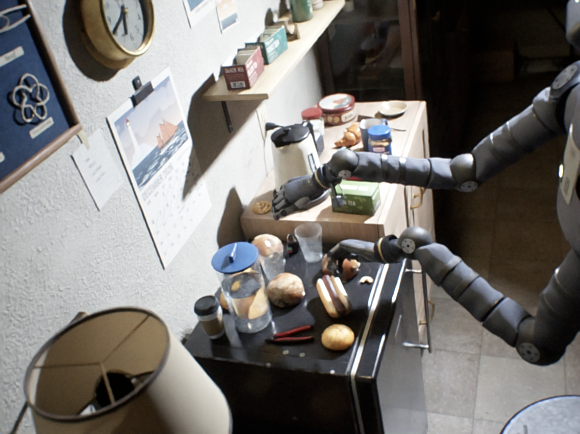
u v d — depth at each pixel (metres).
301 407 1.496
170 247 1.545
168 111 1.517
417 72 2.452
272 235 1.884
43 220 1.144
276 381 1.467
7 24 1.025
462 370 2.369
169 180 1.531
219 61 1.763
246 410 1.580
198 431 0.815
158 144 1.481
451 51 3.245
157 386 0.763
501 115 4.019
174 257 1.572
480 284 1.223
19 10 1.060
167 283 1.545
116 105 1.333
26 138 1.083
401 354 1.632
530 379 2.278
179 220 1.581
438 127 3.006
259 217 1.867
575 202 1.136
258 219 1.864
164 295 1.534
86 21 1.220
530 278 2.718
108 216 1.320
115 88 1.328
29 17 1.078
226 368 1.501
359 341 1.468
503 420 2.157
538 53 4.658
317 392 1.441
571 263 1.029
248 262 1.437
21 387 1.107
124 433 0.742
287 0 2.229
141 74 1.415
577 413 1.835
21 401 1.108
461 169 1.498
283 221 1.837
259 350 1.487
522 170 3.440
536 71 4.369
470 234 3.051
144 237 1.446
